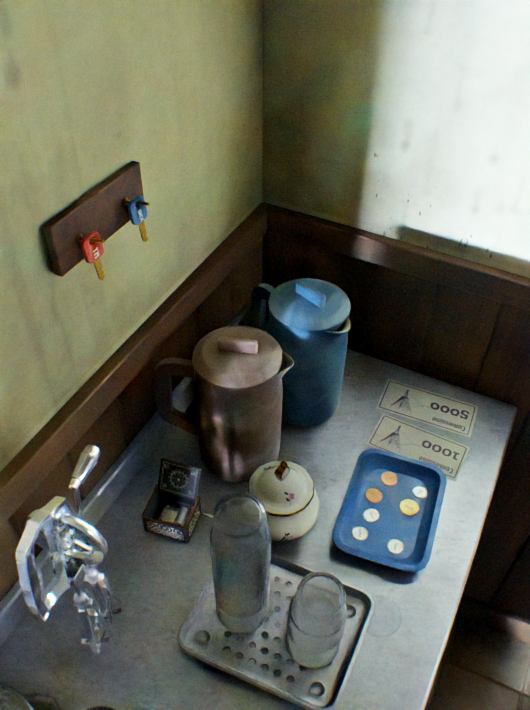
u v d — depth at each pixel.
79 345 0.742
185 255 0.906
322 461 0.969
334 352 0.920
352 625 0.776
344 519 0.877
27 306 0.638
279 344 0.918
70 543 0.610
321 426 1.018
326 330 0.881
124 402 0.880
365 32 0.833
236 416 0.832
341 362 0.953
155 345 0.870
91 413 0.777
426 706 1.430
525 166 0.846
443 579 0.829
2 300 0.603
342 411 1.042
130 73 0.664
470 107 0.832
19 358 0.652
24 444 0.704
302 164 1.007
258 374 0.807
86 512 0.845
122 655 0.750
